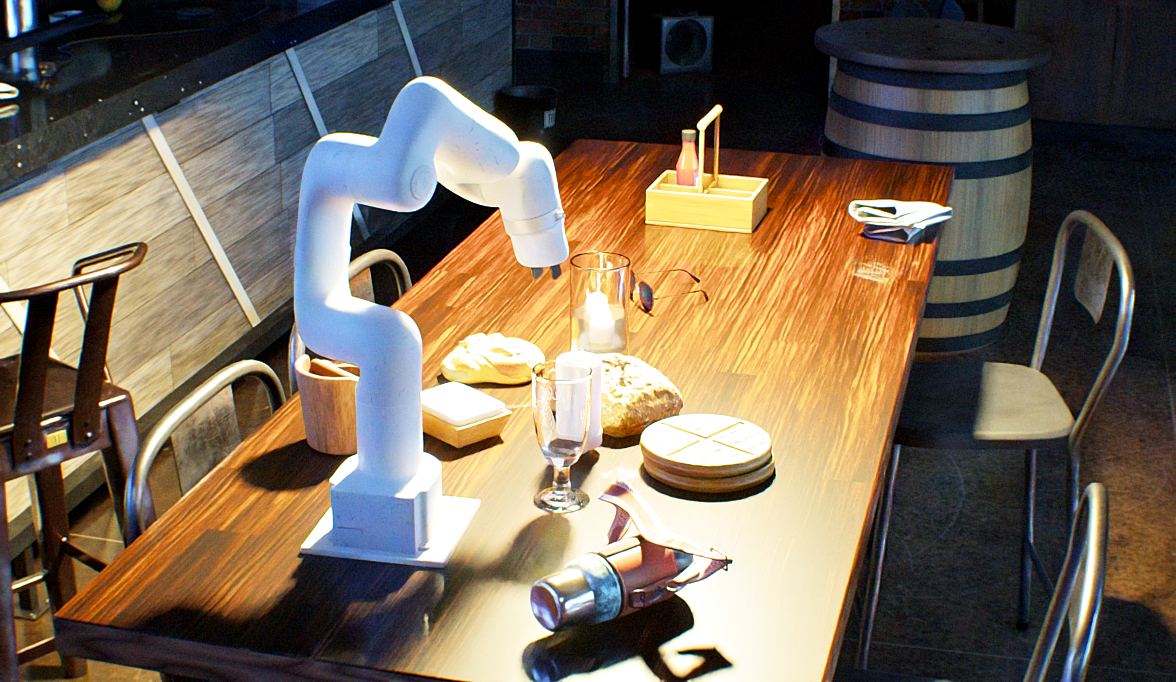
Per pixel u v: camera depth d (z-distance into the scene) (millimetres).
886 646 3793
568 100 8739
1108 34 7869
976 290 5382
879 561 3354
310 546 2188
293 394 2852
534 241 2335
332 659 1951
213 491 2354
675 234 3479
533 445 2513
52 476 3393
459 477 2409
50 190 4120
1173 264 6376
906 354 2871
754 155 4072
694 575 2022
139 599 2069
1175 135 8018
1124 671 3684
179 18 4808
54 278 4177
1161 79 7872
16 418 2934
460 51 7004
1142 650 3766
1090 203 7129
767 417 2618
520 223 2314
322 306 2187
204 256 4969
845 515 2310
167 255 4747
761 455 2397
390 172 2083
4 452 2955
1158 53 7838
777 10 11295
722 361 2832
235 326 5214
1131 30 7835
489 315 3025
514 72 7718
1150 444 4825
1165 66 7849
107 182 4387
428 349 2868
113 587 2095
